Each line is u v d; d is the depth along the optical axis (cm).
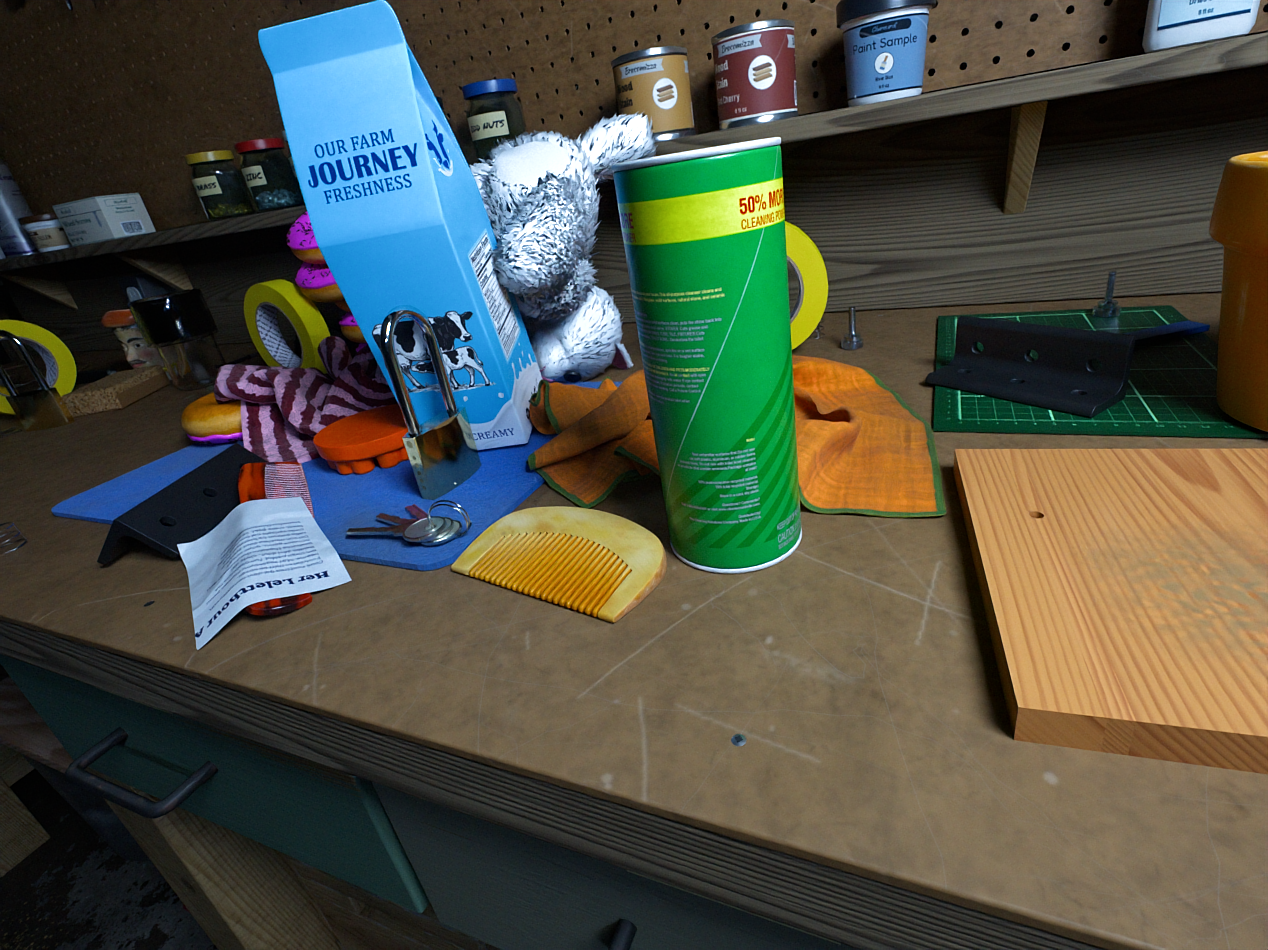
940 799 18.2
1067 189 56.5
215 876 64.7
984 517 28.0
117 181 103.8
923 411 42.5
